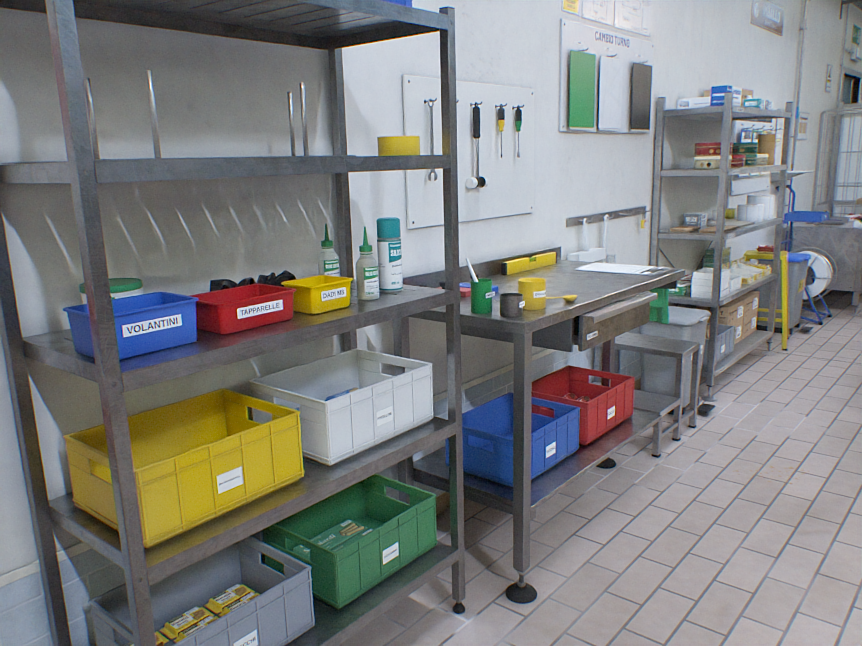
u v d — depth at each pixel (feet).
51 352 4.662
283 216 6.703
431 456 8.522
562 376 10.044
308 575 5.706
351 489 7.379
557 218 10.592
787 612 7.029
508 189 9.431
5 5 4.687
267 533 6.507
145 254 5.698
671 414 12.447
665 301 9.935
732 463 10.424
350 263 7.257
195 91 5.855
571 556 8.115
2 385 5.004
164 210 5.776
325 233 6.476
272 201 6.585
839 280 19.564
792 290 17.341
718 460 10.538
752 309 15.563
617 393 9.217
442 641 6.742
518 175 9.572
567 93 10.292
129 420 5.397
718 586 7.480
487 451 7.755
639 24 11.842
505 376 9.995
